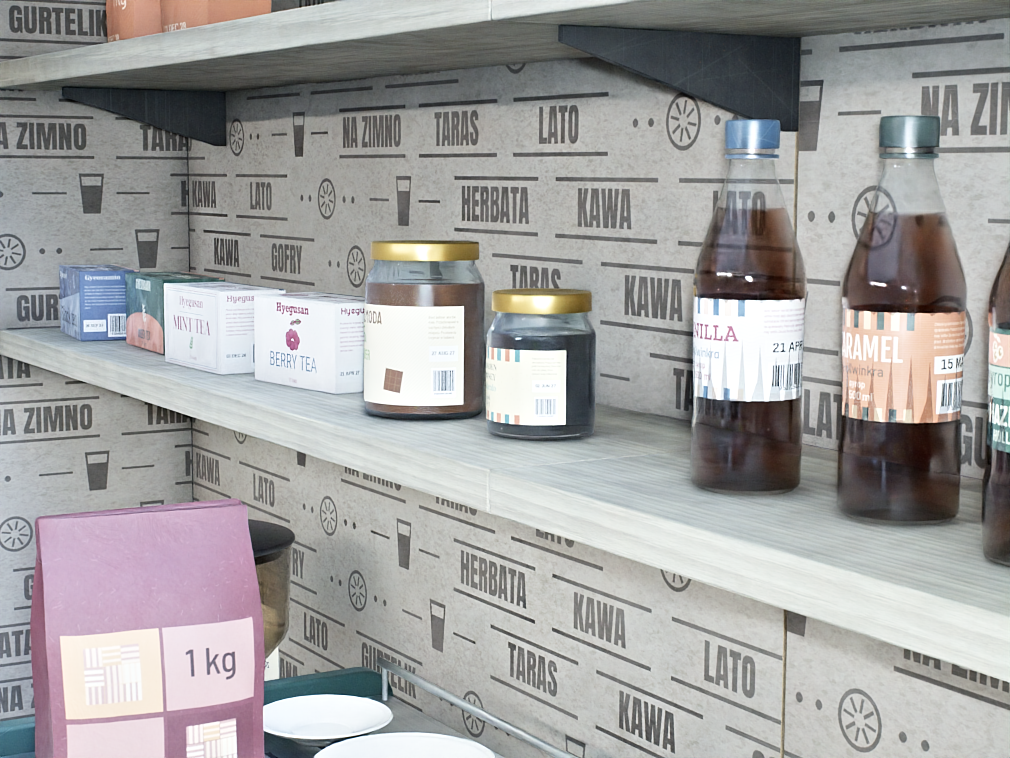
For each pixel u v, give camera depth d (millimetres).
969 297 1072
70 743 1031
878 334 916
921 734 1127
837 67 1160
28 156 2052
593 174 1408
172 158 2142
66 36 2061
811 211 1189
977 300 1066
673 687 1354
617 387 1396
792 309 1001
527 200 1495
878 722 1161
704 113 1283
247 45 1380
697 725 1330
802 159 1194
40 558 1052
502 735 1579
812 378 1198
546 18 1050
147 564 1058
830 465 1119
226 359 1597
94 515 1061
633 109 1357
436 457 1155
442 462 1148
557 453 1161
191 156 2141
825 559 846
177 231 2154
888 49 1119
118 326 1915
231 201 2042
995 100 1045
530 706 1535
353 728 1510
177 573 1063
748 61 1167
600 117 1396
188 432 2188
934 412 917
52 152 2066
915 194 1106
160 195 2139
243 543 1089
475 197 1568
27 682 2115
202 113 2024
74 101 2074
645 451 1171
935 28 1083
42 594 1065
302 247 1884
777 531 912
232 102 2024
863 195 1146
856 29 1118
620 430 1266
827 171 1174
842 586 825
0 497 2076
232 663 1063
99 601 1039
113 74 1690
